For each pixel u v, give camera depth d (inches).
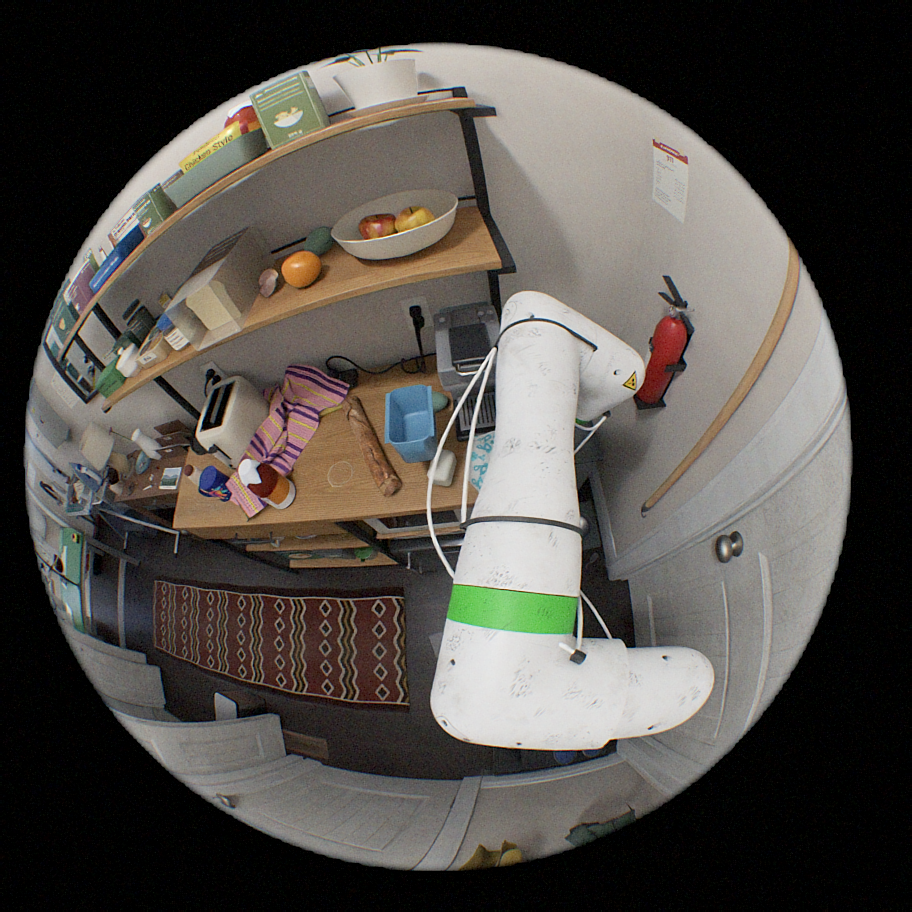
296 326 36.48
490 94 14.12
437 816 28.07
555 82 11.24
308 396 41.22
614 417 48.88
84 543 54.22
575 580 11.07
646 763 25.53
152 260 22.42
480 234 21.08
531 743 8.41
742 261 12.72
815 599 8.32
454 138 18.75
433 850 16.24
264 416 40.01
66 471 59.70
